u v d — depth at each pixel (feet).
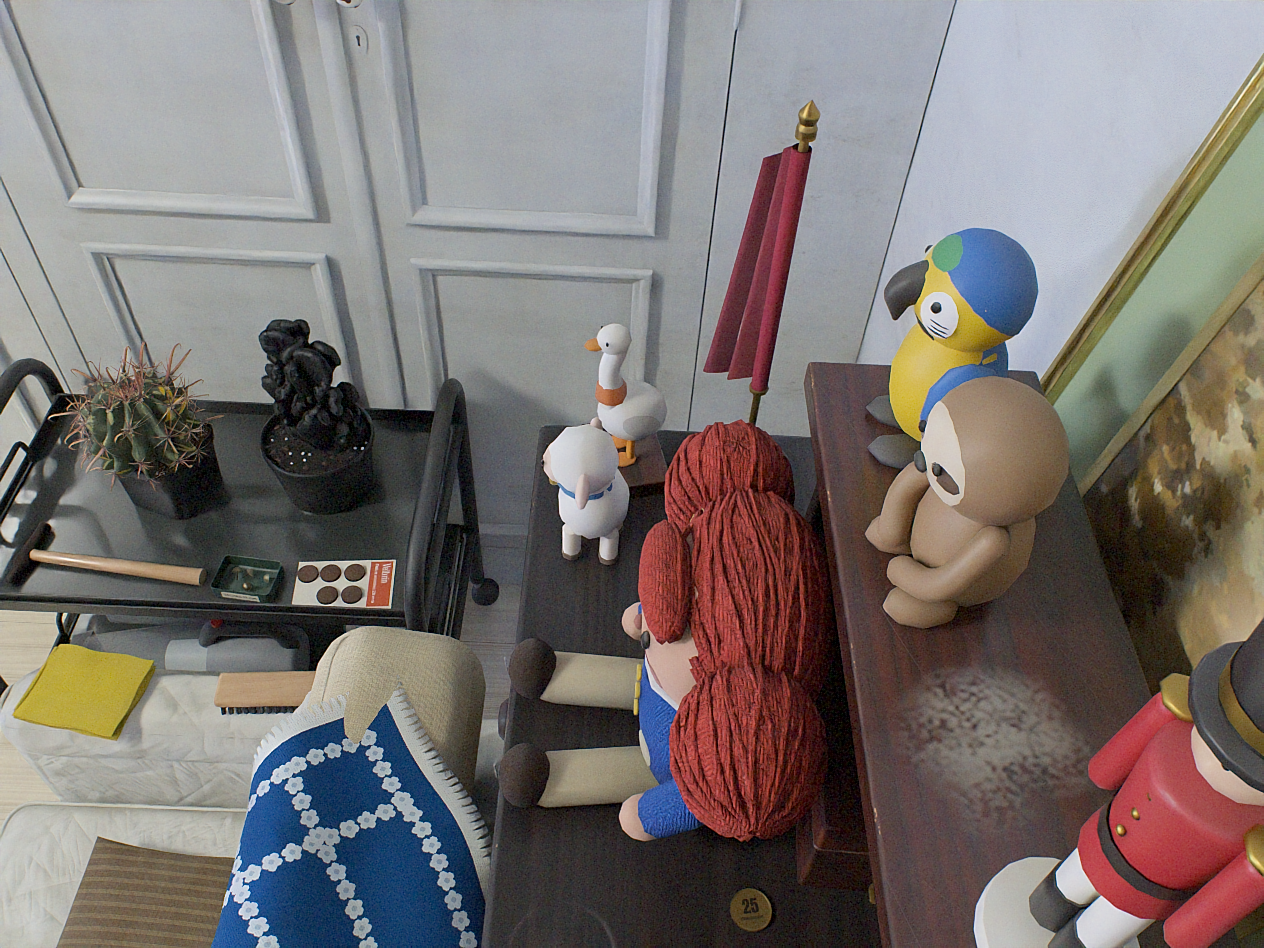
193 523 4.826
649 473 2.731
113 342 5.212
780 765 1.577
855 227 4.612
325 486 4.697
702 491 1.960
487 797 4.411
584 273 4.776
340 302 4.991
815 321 5.015
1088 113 2.714
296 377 4.355
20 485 4.917
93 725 4.019
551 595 2.527
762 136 4.292
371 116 4.263
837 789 1.933
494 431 5.631
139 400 4.373
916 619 1.635
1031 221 3.062
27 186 4.546
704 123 4.255
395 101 4.164
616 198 4.528
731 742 1.592
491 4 3.911
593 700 2.268
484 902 2.811
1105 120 2.616
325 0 3.885
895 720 1.555
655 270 4.810
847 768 1.962
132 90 4.200
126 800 4.483
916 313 1.700
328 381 4.403
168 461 4.548
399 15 3.934
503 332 5.109
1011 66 3.281
